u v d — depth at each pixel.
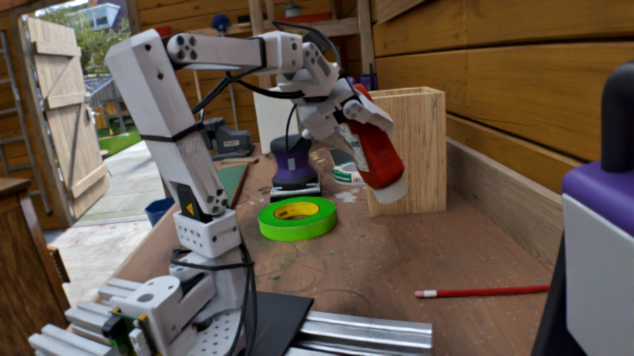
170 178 0.289
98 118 12.706
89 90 12.953
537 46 0.407
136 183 4.646
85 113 4.002
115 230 3.131
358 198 0.715
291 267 0.496
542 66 0.400
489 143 0.571
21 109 2.915
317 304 0.410
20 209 1.236
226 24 2.742
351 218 0.628
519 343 0.307
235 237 0.300
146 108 0.248
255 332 0.289
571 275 0.153
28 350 1.234
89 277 2.338
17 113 2.956
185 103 0.251
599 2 0.288
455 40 0.641
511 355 0.295
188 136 0.257
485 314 0.354
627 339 0.113
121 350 0.239
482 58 0.551
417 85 0.916
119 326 0.231
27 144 2.979
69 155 3.469
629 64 0.104
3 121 2.972
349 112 0.398
